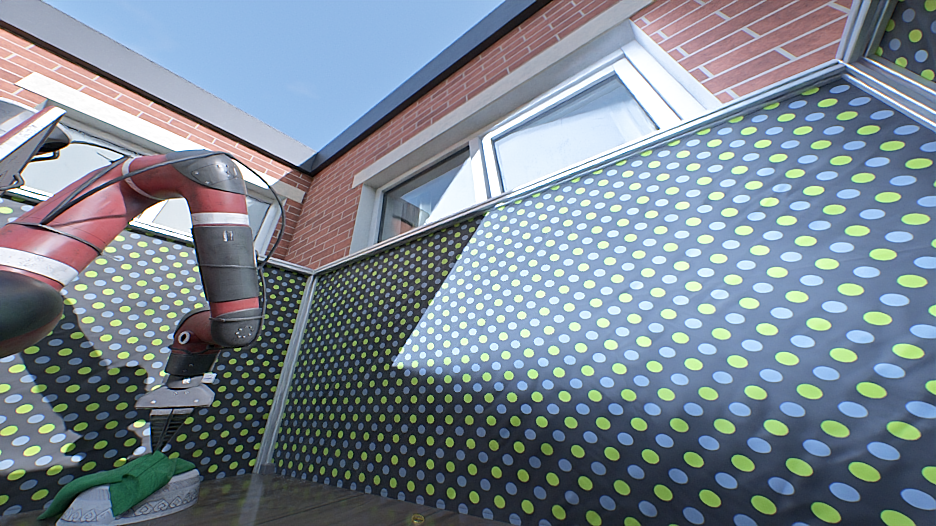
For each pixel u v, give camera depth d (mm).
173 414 635
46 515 538
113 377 740
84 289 764
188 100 1963
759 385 394
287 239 2116
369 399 775
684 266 507
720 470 379
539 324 606
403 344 797
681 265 510
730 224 497
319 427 833
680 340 463
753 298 437
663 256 533
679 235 534
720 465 381
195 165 539
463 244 843
